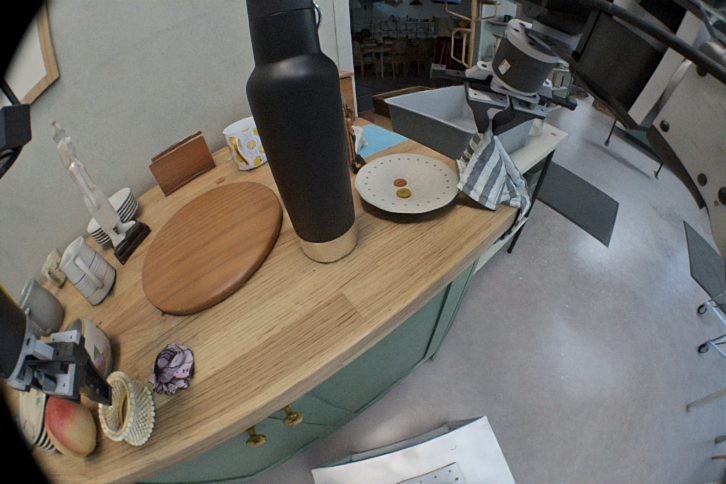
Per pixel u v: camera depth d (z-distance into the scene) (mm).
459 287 512
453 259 269
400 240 290
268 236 280
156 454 104
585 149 2579
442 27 2481
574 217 1631
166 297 214
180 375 161
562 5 91
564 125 3172
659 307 1006
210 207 327
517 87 183
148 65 278
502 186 318
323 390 373
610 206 1736
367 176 347
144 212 364
